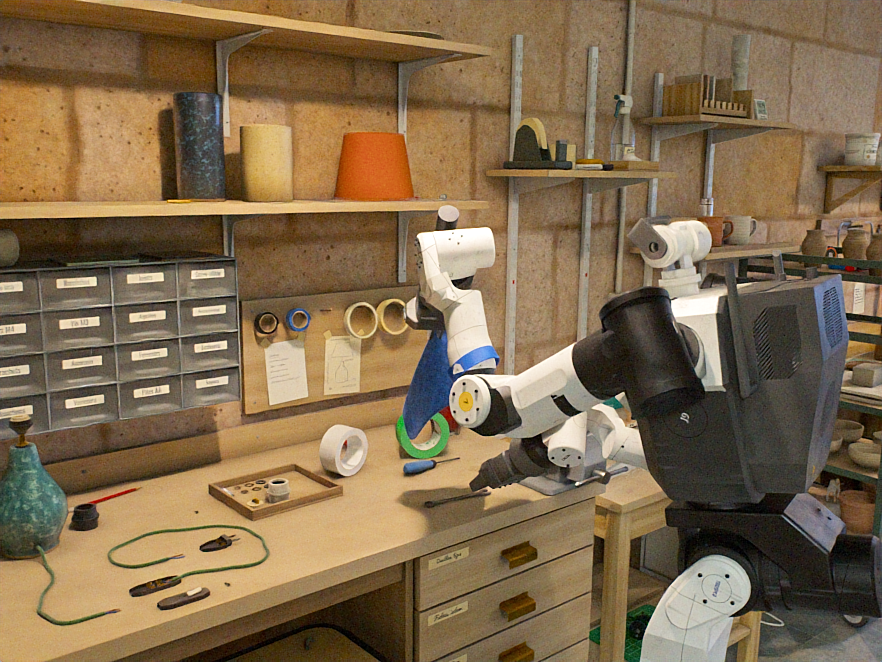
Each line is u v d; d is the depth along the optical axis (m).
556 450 1.460
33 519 1.419
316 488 1.768
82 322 1.579
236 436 1.966
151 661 1.284
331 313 2.080
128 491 1.742
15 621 1.241
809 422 1.114
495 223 2.415
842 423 3.303
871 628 2.958
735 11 2.986
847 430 3.178
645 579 2.756
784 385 1.126
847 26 3.489
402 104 2.139
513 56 2.349
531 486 1.785
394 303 2.154
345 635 1.665
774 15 3.141
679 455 1.214
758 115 2.813
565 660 1.889
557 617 1.848
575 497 1.806
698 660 1.287
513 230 2.436
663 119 2.622
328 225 2.065
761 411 1.147
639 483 2.110
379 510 1.668
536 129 2.257
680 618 1.270
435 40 1.873
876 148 3.404
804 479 1.140
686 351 1.064
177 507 1.673
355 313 2.125
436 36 1.940
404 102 2.132
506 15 2.323
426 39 1.857
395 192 1.894
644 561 2.909
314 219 2.037
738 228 2.897
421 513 1.655
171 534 1.547
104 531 1.557
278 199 1.771
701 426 1.180
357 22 2.034
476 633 1.691
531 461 1.534
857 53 3.577
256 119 1.904
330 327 2.085
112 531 1.557
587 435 1.754
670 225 1.295
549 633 1.838
